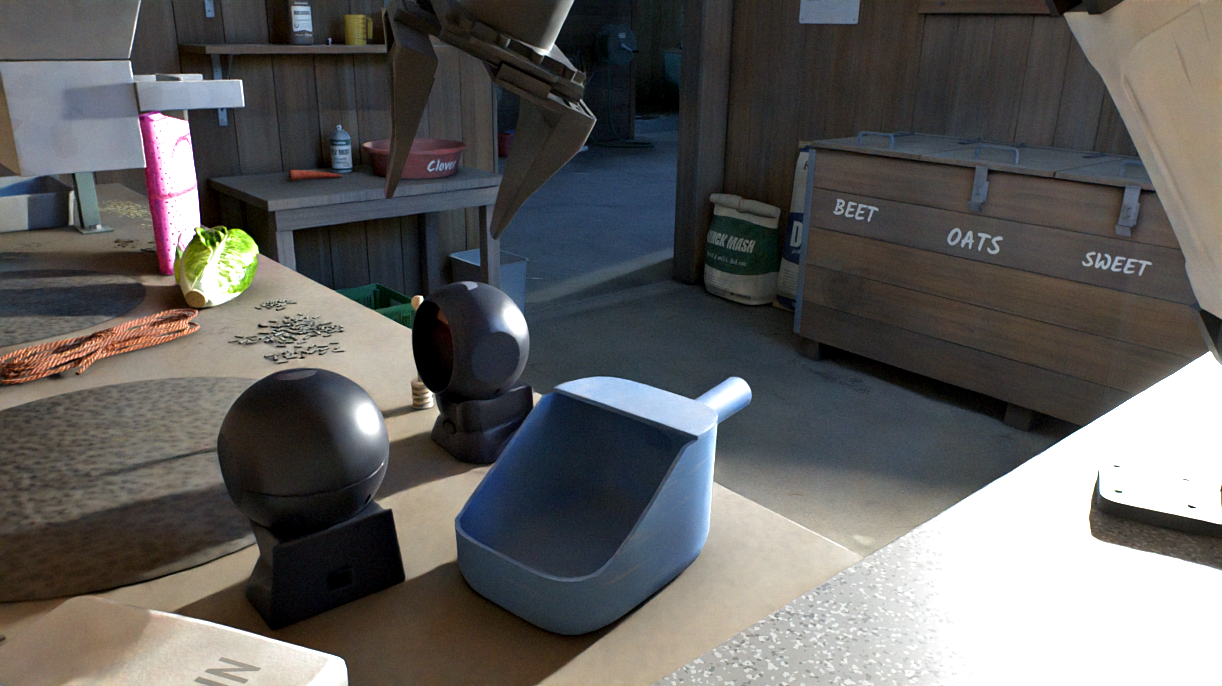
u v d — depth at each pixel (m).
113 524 0.661
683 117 4.302
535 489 0.661
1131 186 2.479
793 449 2.761
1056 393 2.779
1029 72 3.251
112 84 0.641
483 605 0.583
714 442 0.609
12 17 0.577
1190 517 0.542
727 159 4.423
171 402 0.874
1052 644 0.443
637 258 5.018
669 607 0.584
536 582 0.538
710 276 4.306
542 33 0.487
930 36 3.507
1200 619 0.464
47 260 1.393
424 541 0.654
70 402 0.870
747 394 0.730
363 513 0.576
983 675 0.420
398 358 1.010
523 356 0.762
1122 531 0.545
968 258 2.907
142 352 1.015
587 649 0.543
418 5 0.525
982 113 3.414
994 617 0.462
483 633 0.556
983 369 2.946
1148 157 0.489
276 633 0.553
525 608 0.552
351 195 2.694
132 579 0.599
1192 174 0.469
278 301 1.202
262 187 2.741
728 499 0.719
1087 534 0.541
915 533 0.539
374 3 3.096
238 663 0.437
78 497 0.698
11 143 0.621
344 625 0.561
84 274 1.305
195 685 0.423
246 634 0.459
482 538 0.626
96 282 1.267
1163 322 2.508
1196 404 0.736
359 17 2.916
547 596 0.537
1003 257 2.818
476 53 0.465
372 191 2.734
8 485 0.714
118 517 0.671
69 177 2.644
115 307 1.158
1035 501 0.578
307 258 3.180
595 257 5.023
